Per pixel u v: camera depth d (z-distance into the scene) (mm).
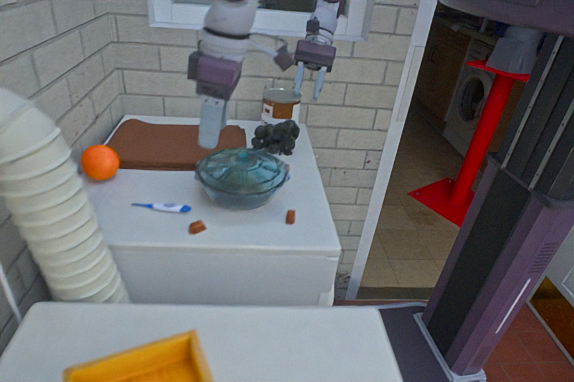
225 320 551
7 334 626
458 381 1142
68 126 825
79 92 872
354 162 1326
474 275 1045
